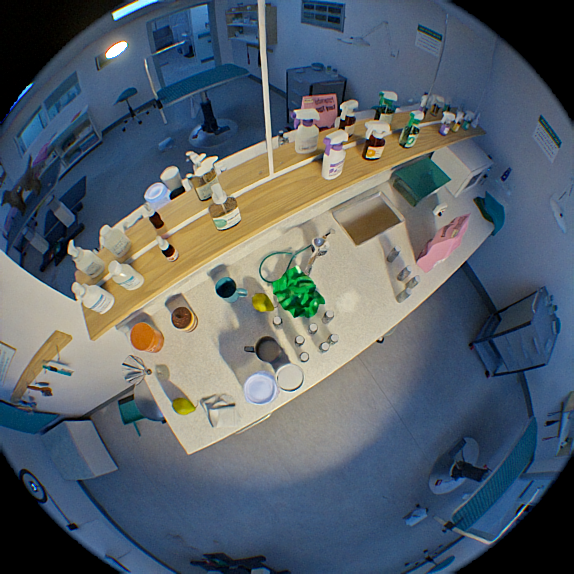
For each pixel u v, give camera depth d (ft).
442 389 5.537
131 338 2.731
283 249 3.497
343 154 2.230
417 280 3.005
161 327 3.147
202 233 2.300
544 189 2.557
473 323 6.086
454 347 5.889
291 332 3.140
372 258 3.458
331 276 3.372
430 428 5.207
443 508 4.100
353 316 3.200
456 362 5.752
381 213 3.696
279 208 2.381
